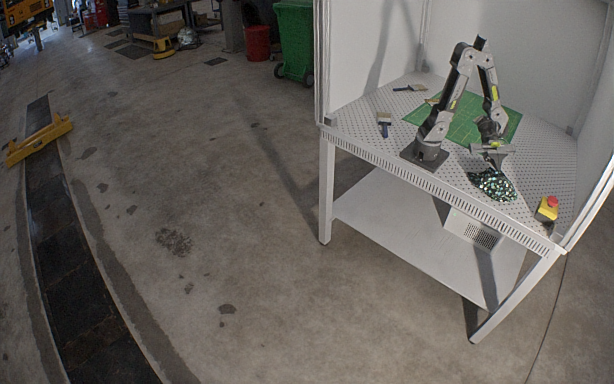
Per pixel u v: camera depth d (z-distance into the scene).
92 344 1.239
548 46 1.109
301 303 1.480
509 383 1.042
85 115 3.274
